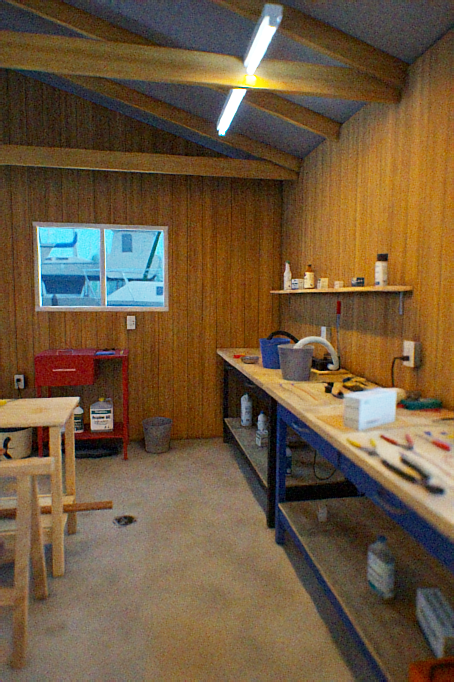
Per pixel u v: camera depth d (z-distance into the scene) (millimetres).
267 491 2657
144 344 4139
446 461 1319
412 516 1198
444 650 1339
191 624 1864
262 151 3679
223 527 2649
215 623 1871
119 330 4087
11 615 1910
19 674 1613
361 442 1494
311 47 2152
